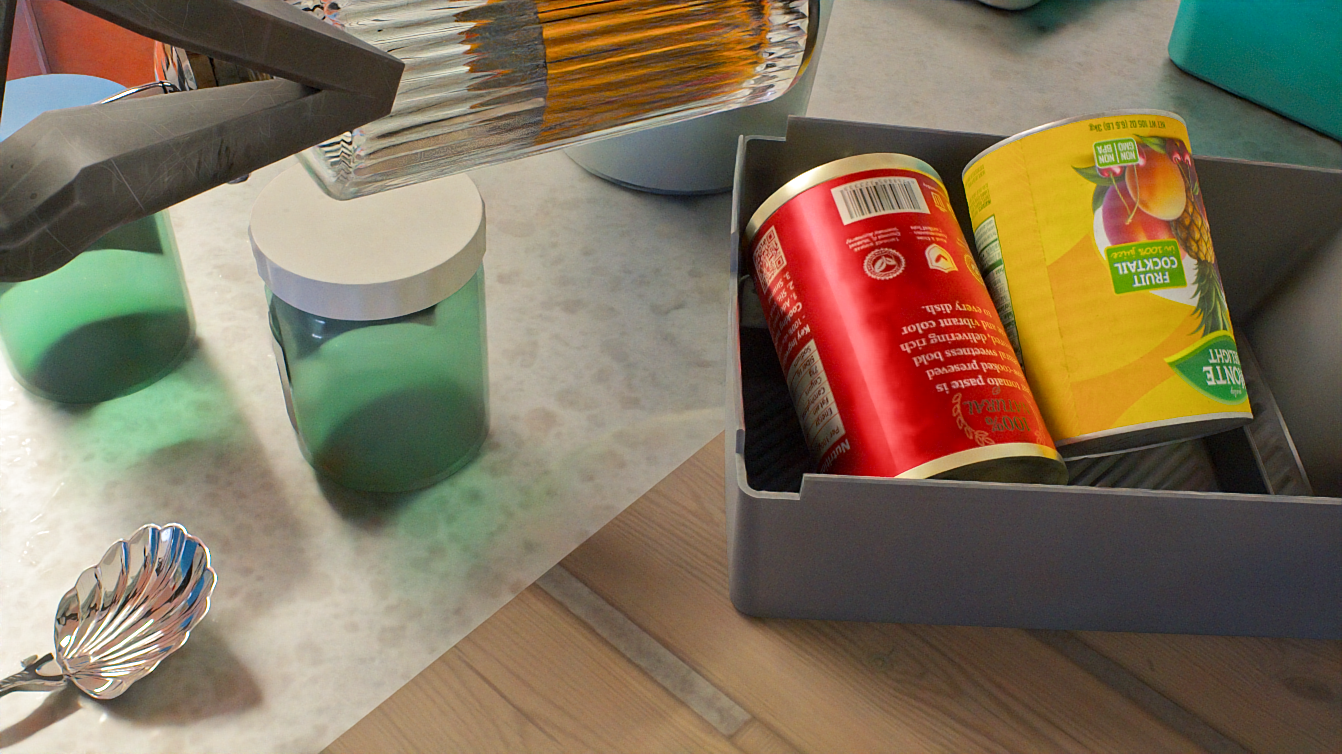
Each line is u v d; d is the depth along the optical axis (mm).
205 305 504
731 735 380
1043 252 410
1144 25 717
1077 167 407
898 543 376
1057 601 399
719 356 501
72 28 1573
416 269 379
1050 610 403
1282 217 494
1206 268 407
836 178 414
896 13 708
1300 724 393
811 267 407
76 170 184
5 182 186
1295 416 479
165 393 469
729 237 555
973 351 383
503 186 572
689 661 397
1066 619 407
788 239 416
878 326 388
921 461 366
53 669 377
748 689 391
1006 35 698
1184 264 402
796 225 415
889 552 380
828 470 392
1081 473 458
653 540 431
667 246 548
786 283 414
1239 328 522
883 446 374
